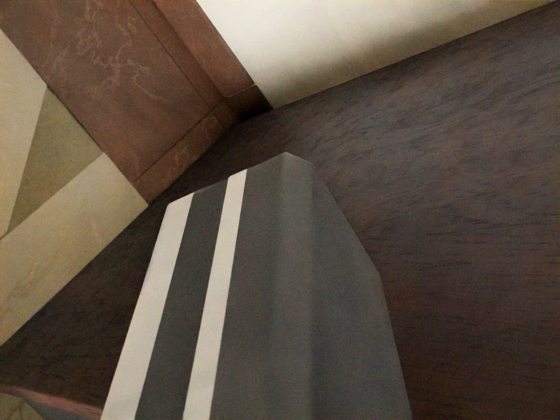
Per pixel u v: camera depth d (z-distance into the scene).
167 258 0.065
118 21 1.074
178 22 1.105
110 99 1.054
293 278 0.055
